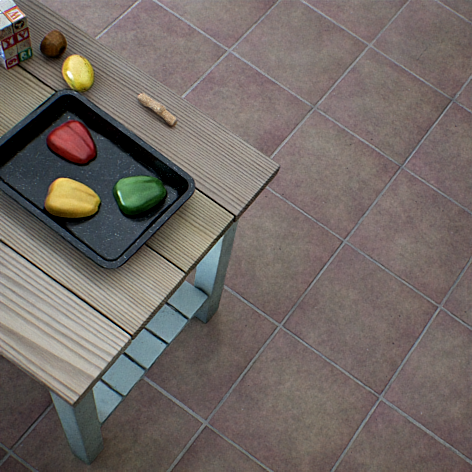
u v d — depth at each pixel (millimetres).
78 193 1526
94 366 1425
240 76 2799
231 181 1631
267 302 2460
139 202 1543
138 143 1578
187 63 2783
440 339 2508
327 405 2357
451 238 2670
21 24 1576
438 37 3032
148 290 1502
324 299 2497
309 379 2380
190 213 1584
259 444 2275
